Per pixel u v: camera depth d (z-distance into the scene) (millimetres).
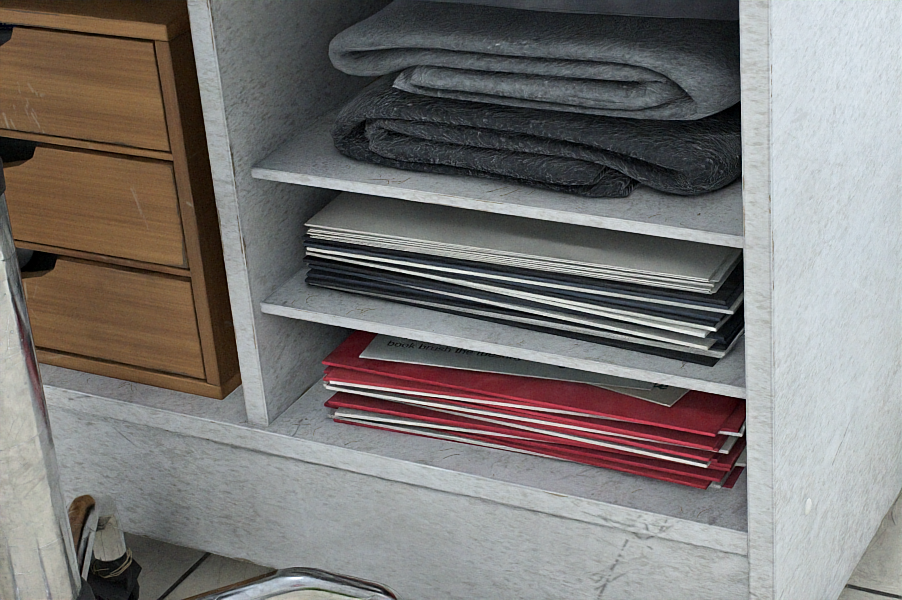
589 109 1247
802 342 1238
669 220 1227
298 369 1450
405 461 1371
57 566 1138
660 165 1234
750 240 1163
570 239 1316
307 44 1396
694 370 1258
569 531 1340
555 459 1357
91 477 1541
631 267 1272
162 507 1518
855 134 1272
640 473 1319
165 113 1374
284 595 1213
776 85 1122
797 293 1214
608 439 1324
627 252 1292
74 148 1434
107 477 1532
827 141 1222
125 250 1446
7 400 1083
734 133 1272
